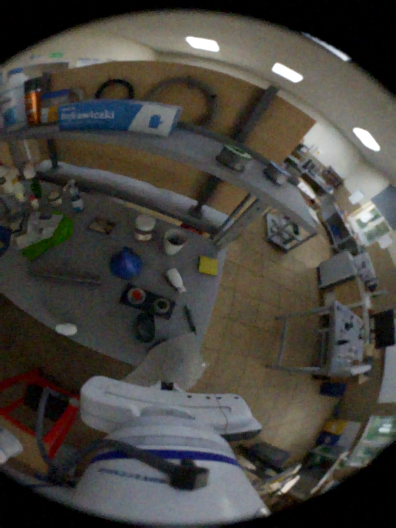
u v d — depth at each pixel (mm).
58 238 476
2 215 413
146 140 185
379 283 1633
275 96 178
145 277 530
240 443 754
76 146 496
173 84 222
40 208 513
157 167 567
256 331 1381
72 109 126
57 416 453
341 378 888
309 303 1791
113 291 479
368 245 2114
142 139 185
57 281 433
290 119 230
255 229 2041
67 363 838
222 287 1484
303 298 1786
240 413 107
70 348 899
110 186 643
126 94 263
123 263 472
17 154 370
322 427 854
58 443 253
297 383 1214
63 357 848
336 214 2811
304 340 1502
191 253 624
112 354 395
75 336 384
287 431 851
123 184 670
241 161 191
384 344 635
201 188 612
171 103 295
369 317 954
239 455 651
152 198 673
